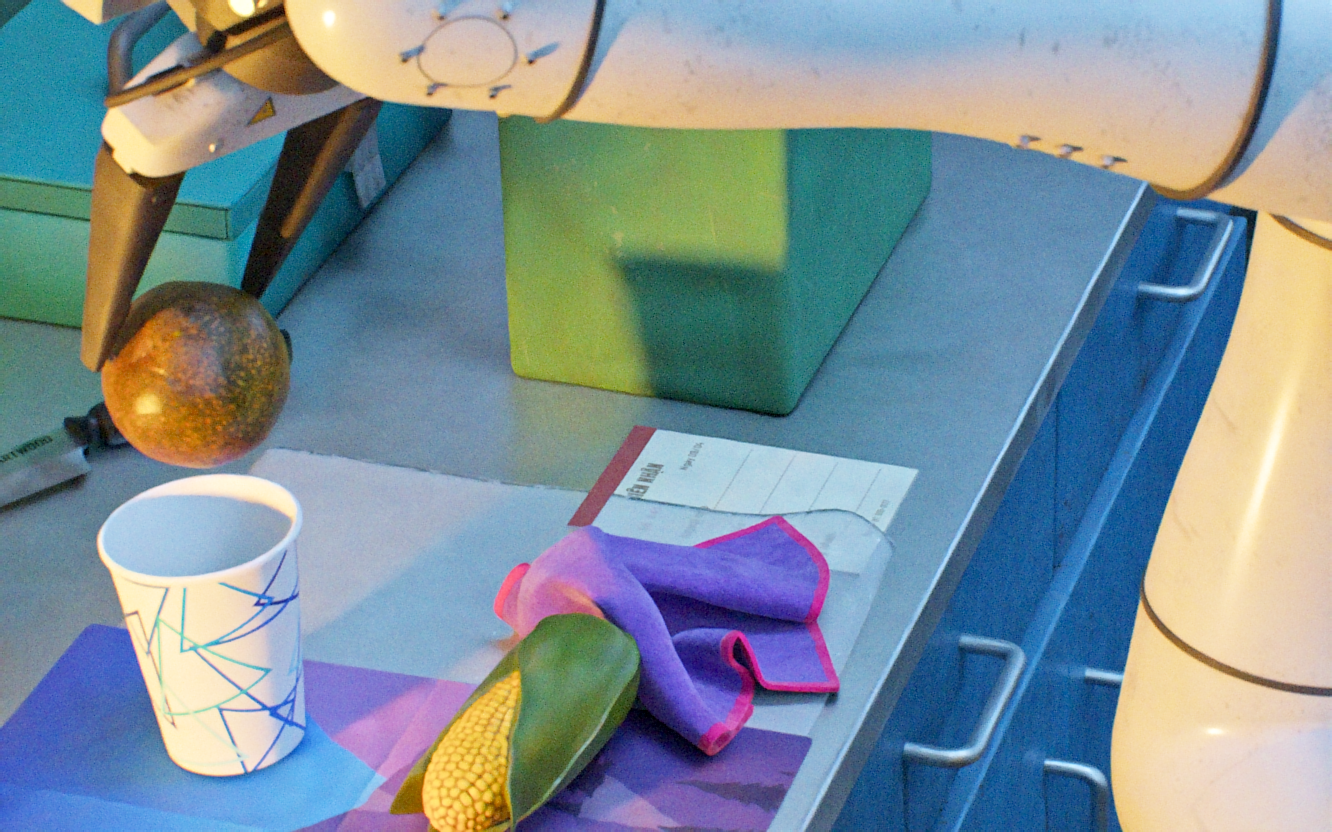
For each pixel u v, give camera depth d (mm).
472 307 2136
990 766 2096
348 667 1837
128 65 2149
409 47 1180
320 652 1850
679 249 1995
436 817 1682
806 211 1994
